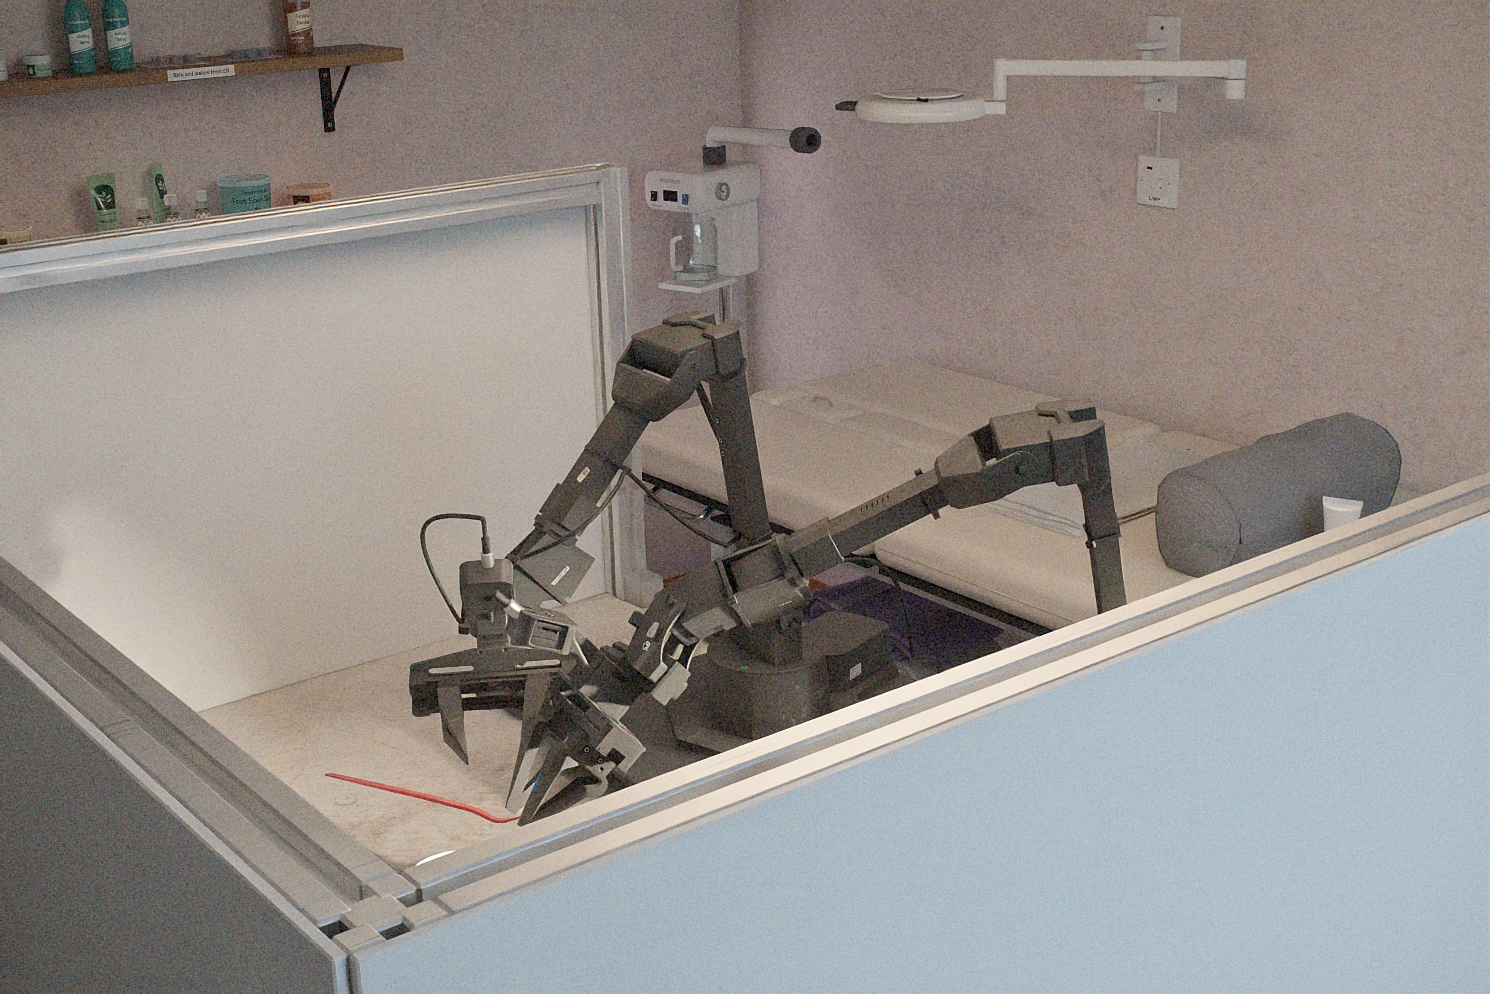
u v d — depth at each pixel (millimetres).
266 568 2176
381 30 3625
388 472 2245
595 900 694
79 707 837
